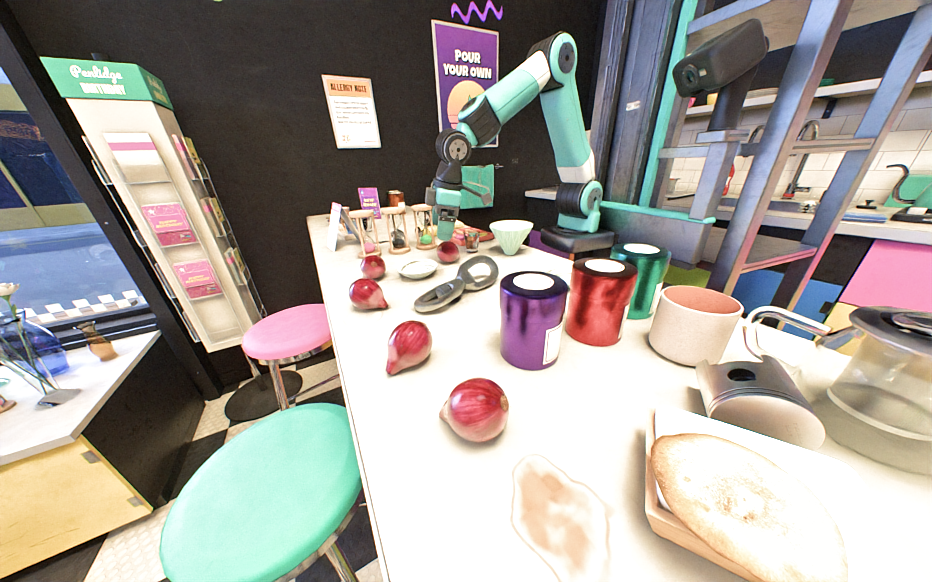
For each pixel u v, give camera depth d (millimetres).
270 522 437
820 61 477
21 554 851
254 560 399
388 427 286
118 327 1334
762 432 231
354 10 1345
